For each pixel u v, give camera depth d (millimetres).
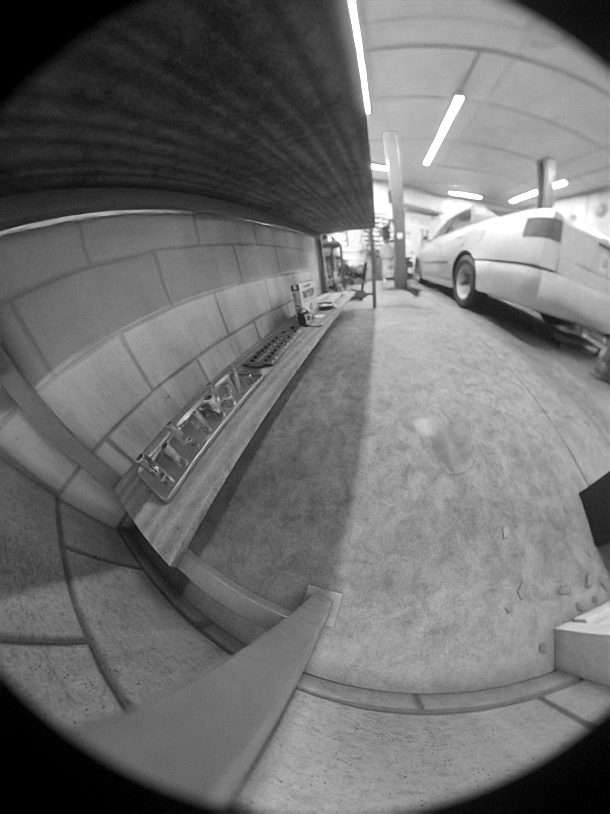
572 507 152
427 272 2857
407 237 4353
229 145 160
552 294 539
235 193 390
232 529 330
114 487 227
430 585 190
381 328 1228
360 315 1567
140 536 272
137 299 312
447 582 184
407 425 523
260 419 379
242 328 784
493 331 1060
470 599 140
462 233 1296
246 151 198
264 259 842
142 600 96
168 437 327
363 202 661
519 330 1069
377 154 1902
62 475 133
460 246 1389
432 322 1266
